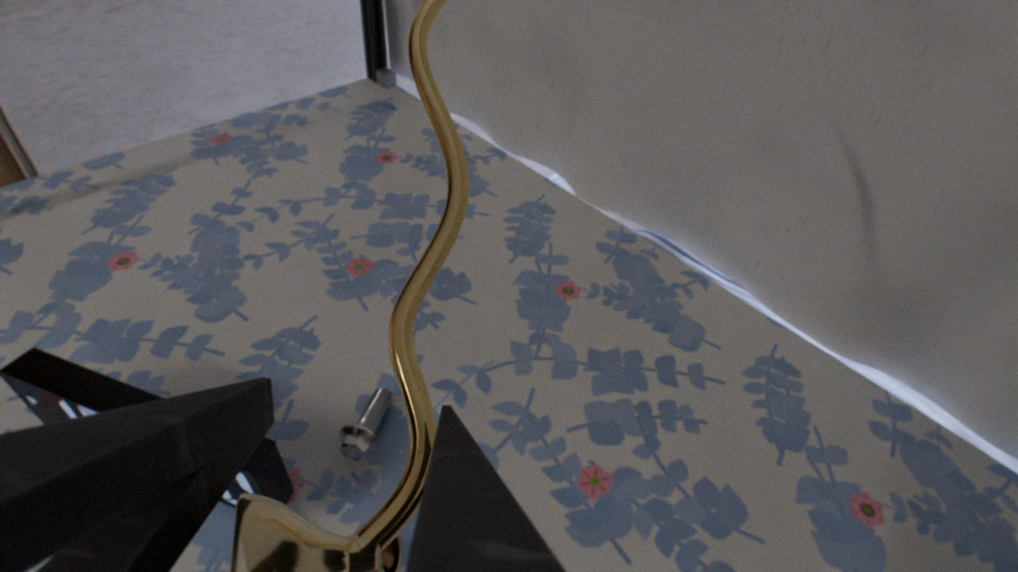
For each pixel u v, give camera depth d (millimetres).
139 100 935
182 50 940
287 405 365
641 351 426
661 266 499
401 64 710
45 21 790
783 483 357
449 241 118
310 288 442
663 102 456
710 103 435
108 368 372
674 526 331
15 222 464
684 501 343
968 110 314
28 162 1016
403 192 543
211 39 963
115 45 868
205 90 1003
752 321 460
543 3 493
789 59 381
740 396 404
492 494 69
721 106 431
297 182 539
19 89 811
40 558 59
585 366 411
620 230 531
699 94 435
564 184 2064
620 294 469
